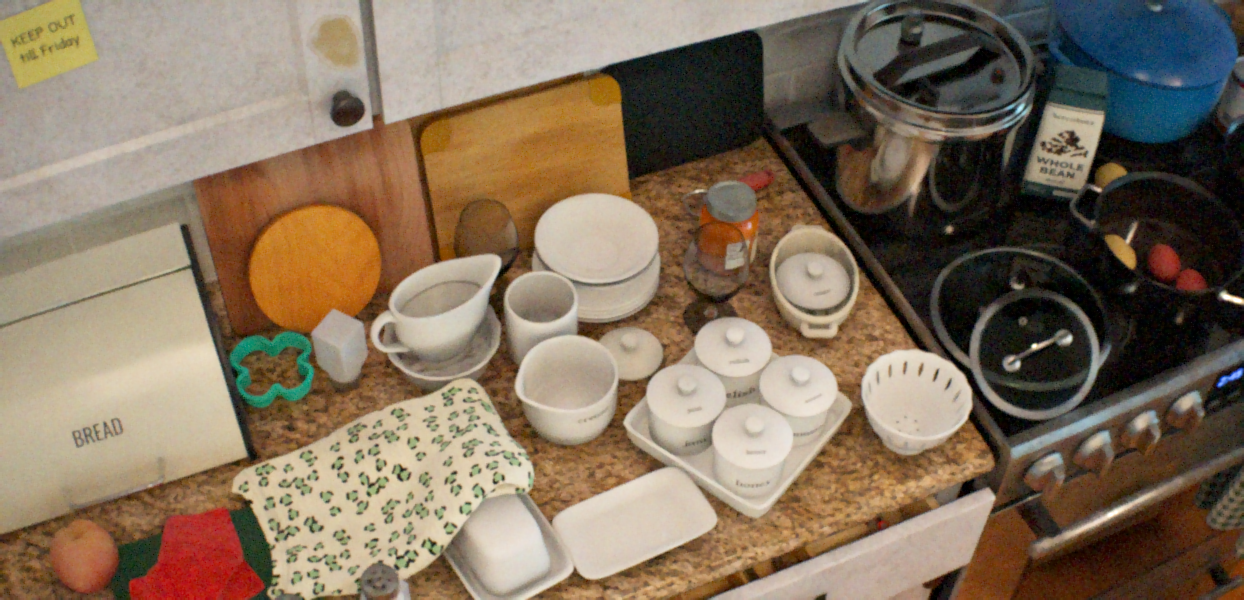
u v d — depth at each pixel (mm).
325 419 1721
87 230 1713
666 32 1457
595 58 1442
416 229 1823
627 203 1858
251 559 1585
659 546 1612
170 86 1251
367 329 1816
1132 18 1936
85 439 1567
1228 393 1867
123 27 1184
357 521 1608
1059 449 1738
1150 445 1774
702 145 2025
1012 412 1724
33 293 1605
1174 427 1888
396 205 1795
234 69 1270
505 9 1357
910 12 1852
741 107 2017
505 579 1551
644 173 2010
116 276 1627
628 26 1430
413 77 1360
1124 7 1952
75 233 1708
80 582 1498
